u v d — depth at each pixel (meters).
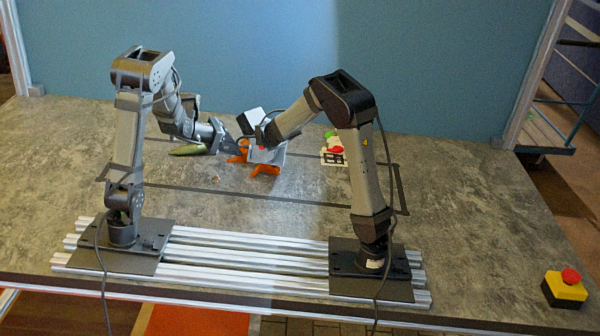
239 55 1.643
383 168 1.566
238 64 1.660
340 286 1.073
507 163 1.677
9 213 1.209
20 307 1.951
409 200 1.434
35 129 1.541
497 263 1.245
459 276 1.191
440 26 1.566
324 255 1.186
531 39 1.578
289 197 1.385
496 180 1.578
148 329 1.930
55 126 1.569
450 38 1.586
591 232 2.770
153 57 1.091
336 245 1.183
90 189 1.321
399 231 1.311
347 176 1.506
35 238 1.148
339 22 1.571
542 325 1.089
